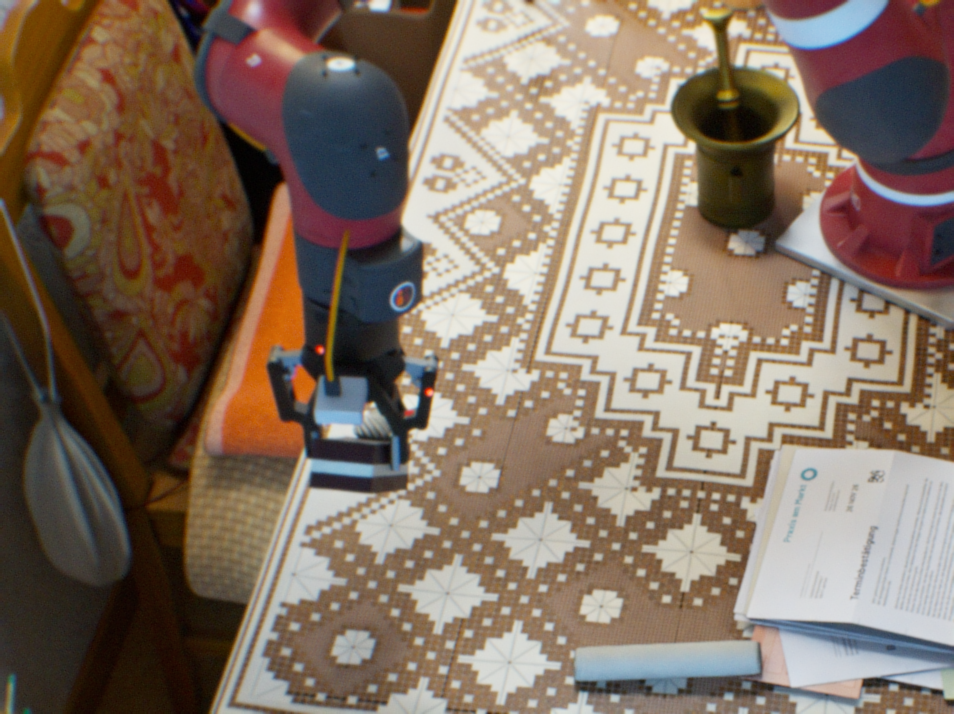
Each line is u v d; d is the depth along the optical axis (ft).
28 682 8.164
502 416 6.489
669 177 7.223
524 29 7.778
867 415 6.480
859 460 6.229
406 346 6.685
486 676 5.833
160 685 8.876
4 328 7.662
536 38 7.745
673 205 7.132
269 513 7.342
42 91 6.952
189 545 7.425
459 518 6.213
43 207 6.709
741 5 7.820
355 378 5.048
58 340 6.993
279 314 7.675
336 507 6.235
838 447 6.397
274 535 6.182
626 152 7.315
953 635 5.797
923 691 5.792
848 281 6.858
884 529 6.026
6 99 6.818
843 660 5.824
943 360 6.639
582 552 6.125
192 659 8.510
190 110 7.526
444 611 5.984
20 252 6.750
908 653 5.839
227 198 7.880
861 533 6.026
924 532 6.027
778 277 6.891
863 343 6.687
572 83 7.571
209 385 7.834
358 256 4.877
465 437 6.431
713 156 6.803
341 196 4.775
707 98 6.899
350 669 5.850
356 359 5.104
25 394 7.894
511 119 7.433
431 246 6.992
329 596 6.026
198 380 7.659
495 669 5.849
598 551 6.131
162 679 8.897
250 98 4.827
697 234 7.031
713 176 6.880
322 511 6.220
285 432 7.224
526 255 6.971
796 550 6.040
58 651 8.429
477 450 6.396
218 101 4.938
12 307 6.845
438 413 6.494
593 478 6.318
